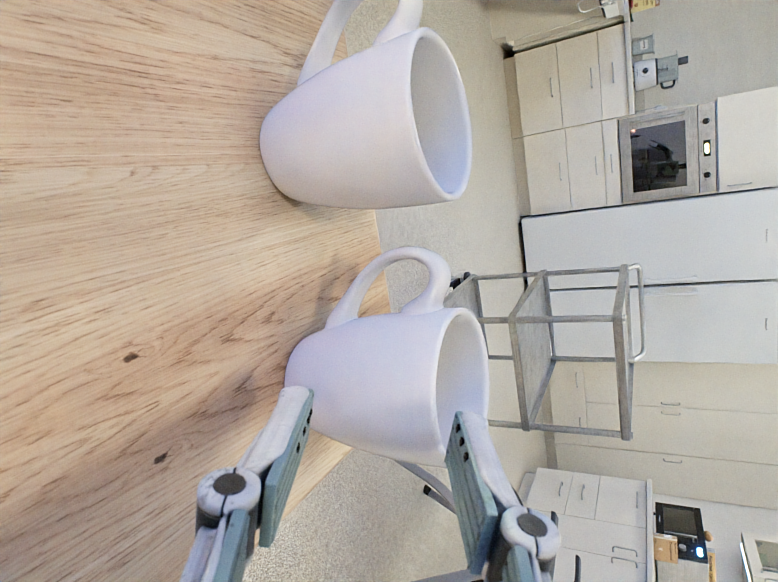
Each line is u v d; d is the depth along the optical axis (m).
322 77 0.234
